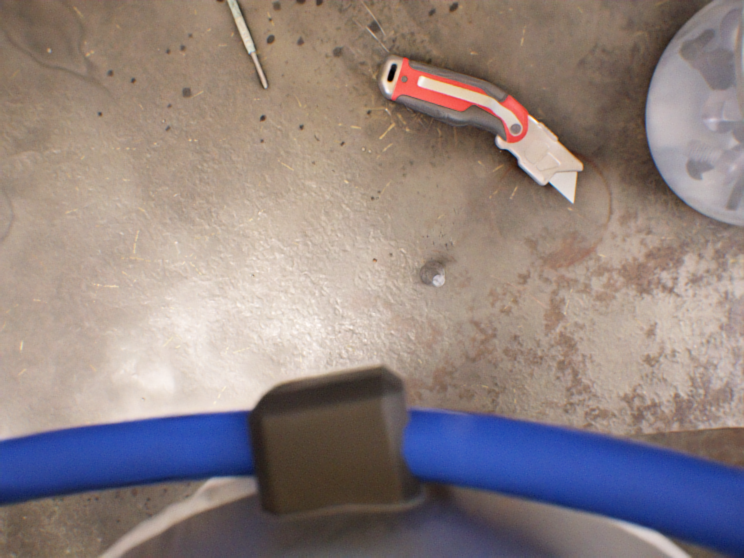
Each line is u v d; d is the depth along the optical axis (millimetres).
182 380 475
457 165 450
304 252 460
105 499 1345
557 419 477
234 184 453
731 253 457
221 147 449
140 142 450
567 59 439
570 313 465
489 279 462
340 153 449
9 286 466
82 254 462
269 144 449
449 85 419
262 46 439
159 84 444
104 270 463
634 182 451
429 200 454
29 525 1355
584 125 445
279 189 453
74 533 1357
